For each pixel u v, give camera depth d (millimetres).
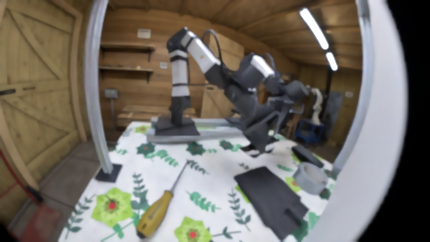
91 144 1127
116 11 1165
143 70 1399
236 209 142
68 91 883
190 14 1416
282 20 887
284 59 2093
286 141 405
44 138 506
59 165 602
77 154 866
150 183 200
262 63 411
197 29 1511
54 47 575
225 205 155
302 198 114
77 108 1008
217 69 270
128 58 1402
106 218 95
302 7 466
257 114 207
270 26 1154
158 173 234
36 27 301
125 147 311
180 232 102
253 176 216
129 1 1047
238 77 242
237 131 447
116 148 295
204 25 1515
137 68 1276
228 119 587
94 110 152
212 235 95
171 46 375
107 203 124
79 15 733
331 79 1358
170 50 381
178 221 122
